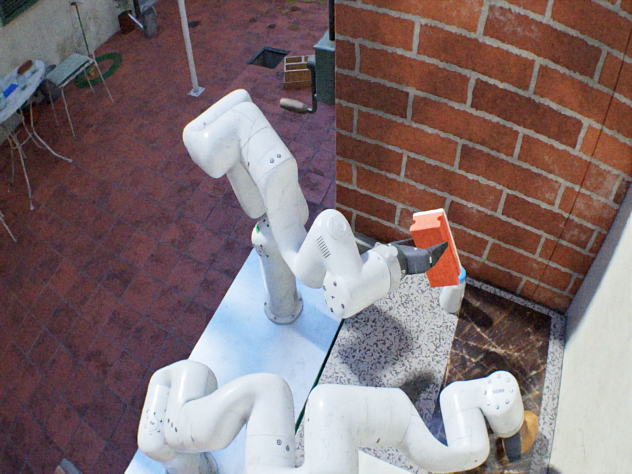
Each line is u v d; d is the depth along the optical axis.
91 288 2.181
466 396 0.686
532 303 1.075
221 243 2.358
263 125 0.773
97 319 2.062
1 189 2.756
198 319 2.073
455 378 0.963
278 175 0.750
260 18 4.095
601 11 0.582
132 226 2.454
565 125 0.763
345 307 0.692
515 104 0.798
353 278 0.696
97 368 1.890
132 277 2.227
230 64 3.535
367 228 1.237
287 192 0.789
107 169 2.787
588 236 0.886
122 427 1.718
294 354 1.196
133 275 2.235
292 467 0.624
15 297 2.130
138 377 1.875
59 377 1.842
